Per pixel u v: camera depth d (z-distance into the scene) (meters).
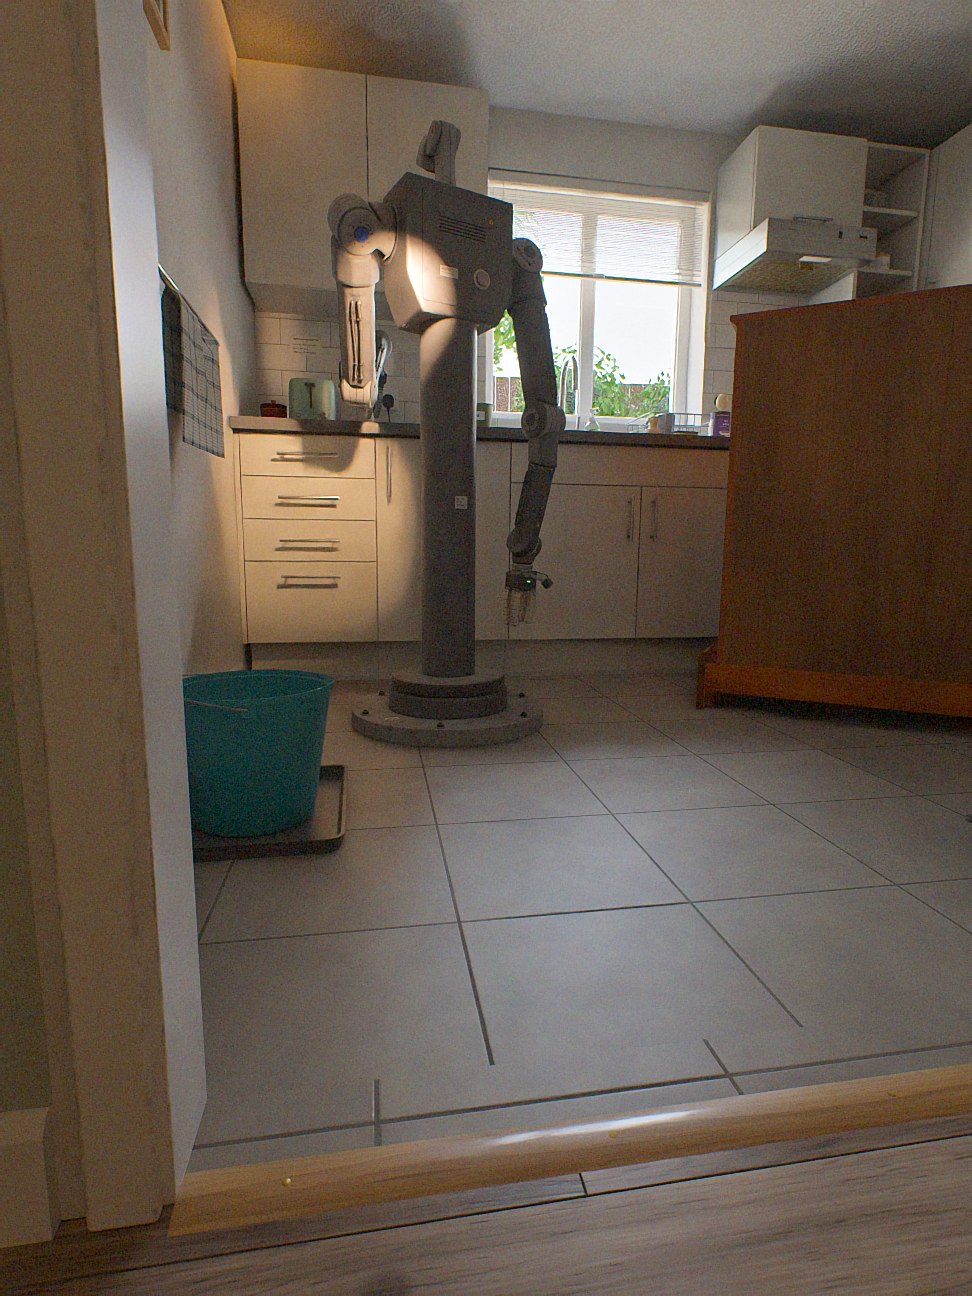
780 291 3.104
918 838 1.204
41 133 0.394
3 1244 0.490
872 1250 0.495
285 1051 0.682
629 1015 0.740
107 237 0.421
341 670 2.553
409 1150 0.568
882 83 2.668
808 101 2.780
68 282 0.408
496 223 1.762
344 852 1.125
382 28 2.412
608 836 1.199
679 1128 0.591
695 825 1.250
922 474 1.811
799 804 1.359
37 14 0.386
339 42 2.481
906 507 1.836
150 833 0.479
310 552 2.409
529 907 0.960
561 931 0.901
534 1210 0.522
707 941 0.882
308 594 2.429
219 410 1.721
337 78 2.423
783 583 1.995
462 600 1.864
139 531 0.464
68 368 0.414
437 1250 0.491
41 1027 0.486
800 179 2.763
